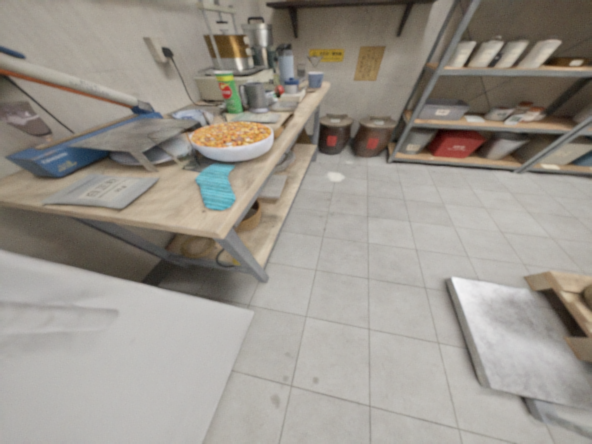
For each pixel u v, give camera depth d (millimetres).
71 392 209
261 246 956
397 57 1517
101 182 421
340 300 965
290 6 1260
